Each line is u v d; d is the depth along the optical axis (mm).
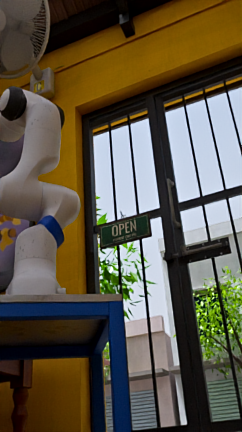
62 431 1569
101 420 1119
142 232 1842
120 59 2298
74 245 1902
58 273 1873
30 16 2209
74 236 1923
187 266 1737
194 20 2196
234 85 2520
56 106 1401
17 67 2293
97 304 906
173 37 2205
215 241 1727
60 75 2447
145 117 2702
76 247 1893
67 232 1948
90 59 2400
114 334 880
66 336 1123
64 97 2352
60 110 1399
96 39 2453
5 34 2195
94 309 900
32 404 1662
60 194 1198
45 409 1631
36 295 892
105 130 2792
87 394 1651
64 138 2216
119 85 2217
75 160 2118
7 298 879
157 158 2013
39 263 1071
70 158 2138
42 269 1053
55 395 1639
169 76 2155
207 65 2112
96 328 1080
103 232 1925
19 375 1487
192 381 1531
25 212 1166
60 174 2119
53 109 1274
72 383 1632
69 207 1202
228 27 2080
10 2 2145
